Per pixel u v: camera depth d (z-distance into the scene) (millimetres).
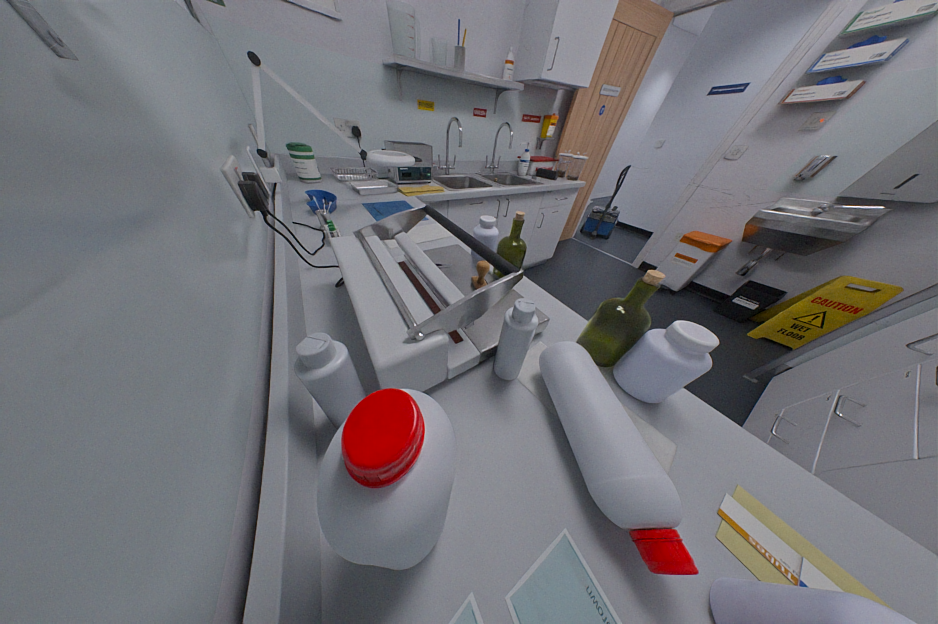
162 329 176
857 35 1579
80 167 171
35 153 151
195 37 674
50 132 165
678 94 2955
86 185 169
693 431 361
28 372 112
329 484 119
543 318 466
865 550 289
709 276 2263
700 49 2766
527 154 1933
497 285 326
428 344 292
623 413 285
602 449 258
